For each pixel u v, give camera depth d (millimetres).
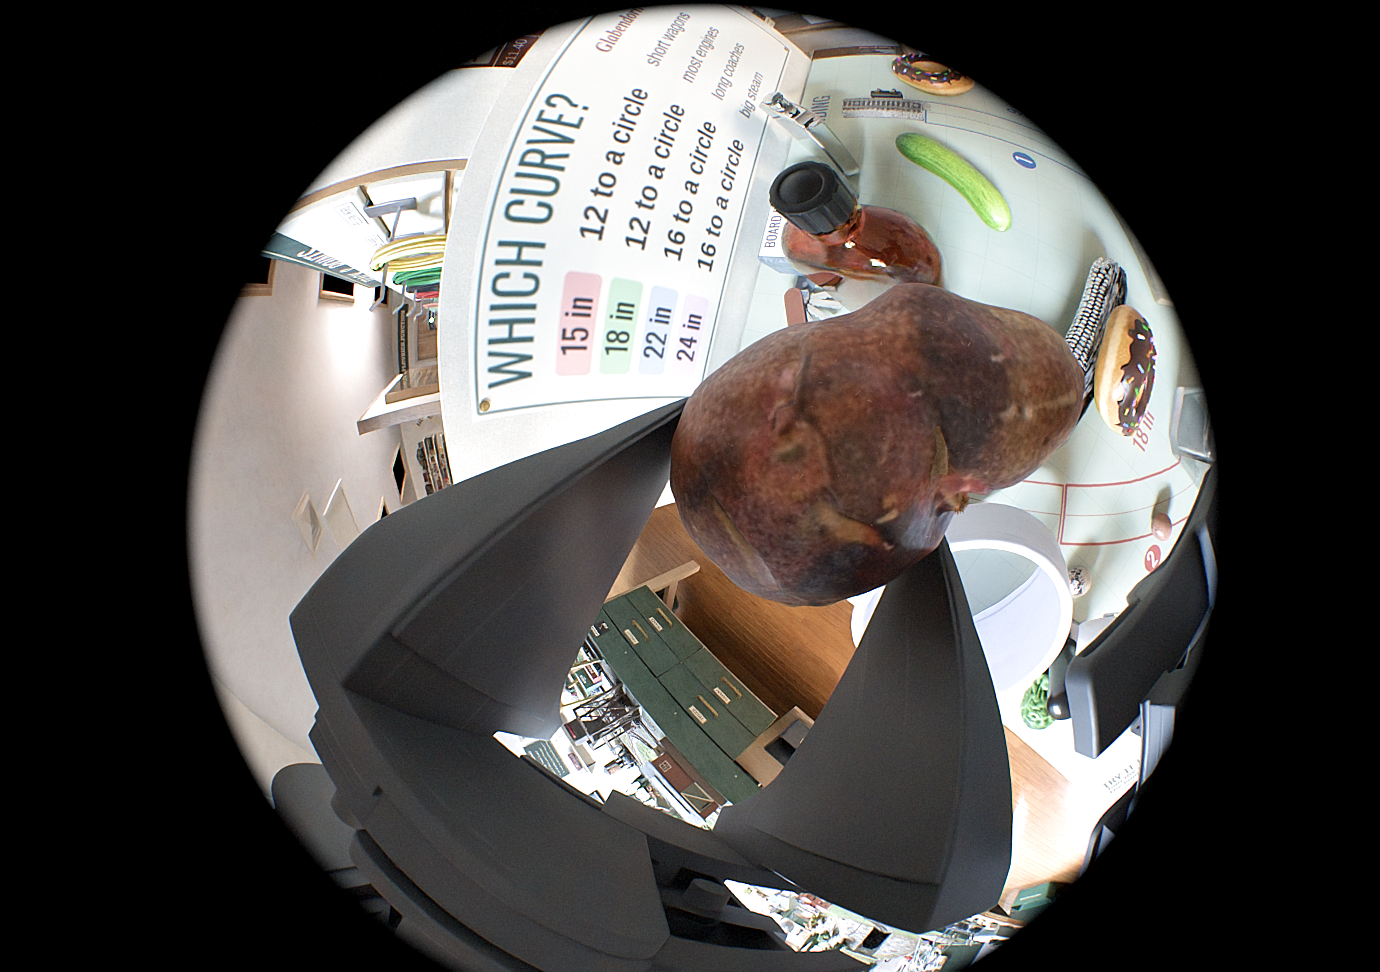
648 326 255
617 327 235
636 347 261
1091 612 113
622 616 1399
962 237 121
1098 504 105
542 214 128
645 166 138
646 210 172
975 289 140
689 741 968
